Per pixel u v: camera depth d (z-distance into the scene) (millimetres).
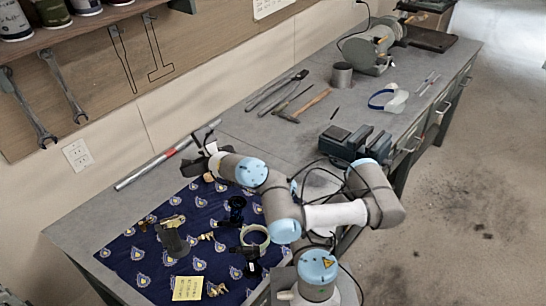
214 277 1132
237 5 1497
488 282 1990
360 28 2394
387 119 1693
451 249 2142
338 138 1433
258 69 1827
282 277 1091
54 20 907
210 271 1148
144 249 1208
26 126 1062
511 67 3612
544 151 2733
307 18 1964
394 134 1615
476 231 2229
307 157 1517
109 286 1117
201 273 1143
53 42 894
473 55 2123
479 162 2659
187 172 898
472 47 2184
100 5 992
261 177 790
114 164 1394
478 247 2149
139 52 1243
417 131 1835
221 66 1614
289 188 849
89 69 1134
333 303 991
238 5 1502
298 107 1772
